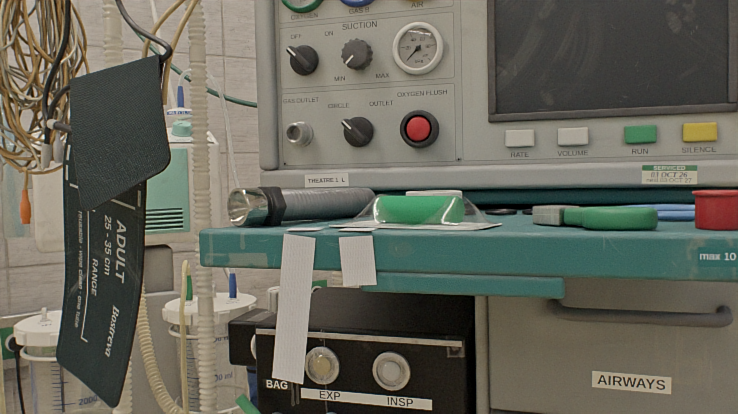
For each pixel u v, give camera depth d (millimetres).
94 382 703
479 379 641
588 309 554
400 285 426
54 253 1663
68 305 738
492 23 601
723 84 548
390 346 655
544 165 589
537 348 606
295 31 666
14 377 1624
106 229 679
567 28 583
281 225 509
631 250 381
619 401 586
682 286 565
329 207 540
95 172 624
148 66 604
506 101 604
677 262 373
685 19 554
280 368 455
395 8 632
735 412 558
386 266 428
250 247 458
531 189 606
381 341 656
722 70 547
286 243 448
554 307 572
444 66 621
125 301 674
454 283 414
